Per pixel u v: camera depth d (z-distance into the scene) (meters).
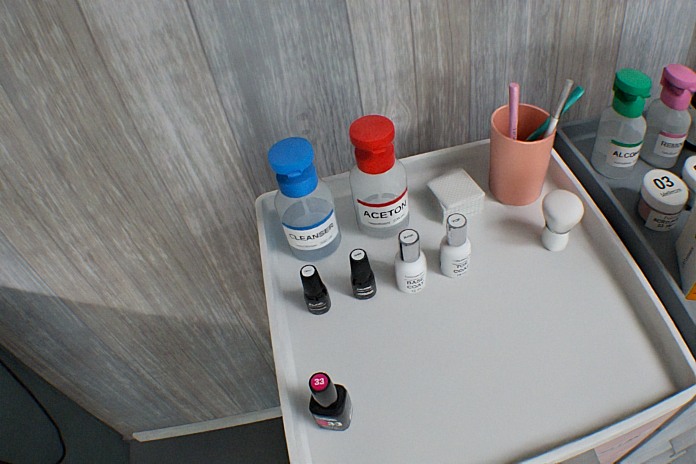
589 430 0.353
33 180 0.560
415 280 0.458
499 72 0.594
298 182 0.449
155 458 1.177
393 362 0.430
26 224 0.609
